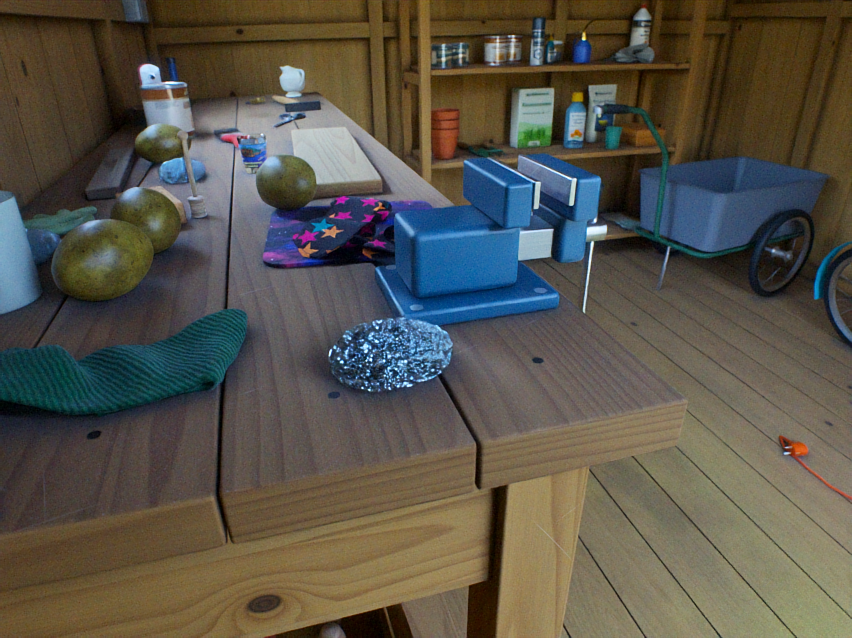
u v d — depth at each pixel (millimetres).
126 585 379
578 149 2718
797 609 1175
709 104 3134
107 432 351
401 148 2794
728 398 1854
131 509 294
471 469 345
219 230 699
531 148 2750
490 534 456
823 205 2602
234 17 2355
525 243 494
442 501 425
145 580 381
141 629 400
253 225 714
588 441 363
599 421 358
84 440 344
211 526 311
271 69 2480
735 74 2977
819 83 2487
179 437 346
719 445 1648
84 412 354
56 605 370
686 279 2715
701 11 2479
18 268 501
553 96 2700
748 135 2959
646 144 2773
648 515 1420
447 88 2726
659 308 2445
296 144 1082
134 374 386
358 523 411
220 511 313
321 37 2443
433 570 457
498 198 450
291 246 630
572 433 356
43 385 360
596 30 2753
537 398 377
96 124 1413
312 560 415
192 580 393
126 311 503
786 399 1842
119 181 867
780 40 2685
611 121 2854
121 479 314
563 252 497
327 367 415
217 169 1004
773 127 2802
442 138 2484
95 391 376
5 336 464
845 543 1322
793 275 2545
